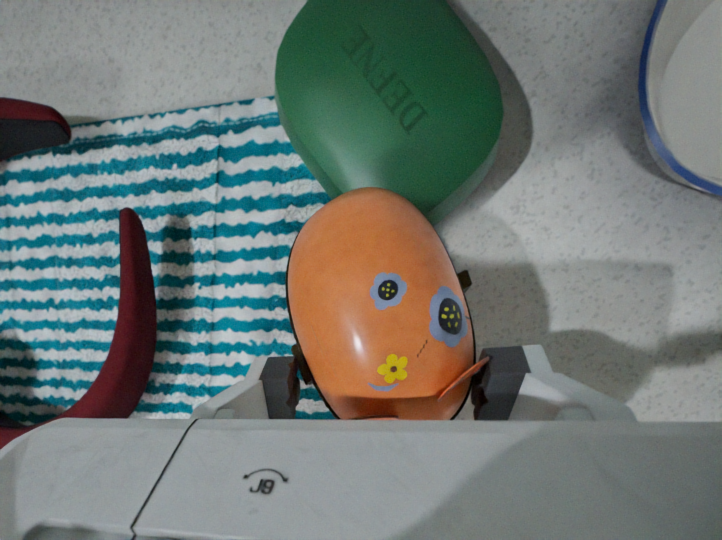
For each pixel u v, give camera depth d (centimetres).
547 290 15.5
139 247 16.6
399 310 10.4
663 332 14.8
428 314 10.4
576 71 14.0
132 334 17.0
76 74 18.5
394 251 10.2
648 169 14.0
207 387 19.6
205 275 18.5
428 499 7.2
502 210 15.3
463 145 12.9
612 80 13.8
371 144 13.4
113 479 9.2
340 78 13.3
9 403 22.9
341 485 7.8
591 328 15.4
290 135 15.0
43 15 18.3
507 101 14.6
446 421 8.5
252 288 18.0
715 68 12.8
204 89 17.2
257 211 17.3
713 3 12.6
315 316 11.5
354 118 13.4
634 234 14.5
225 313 18.6
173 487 8.6
